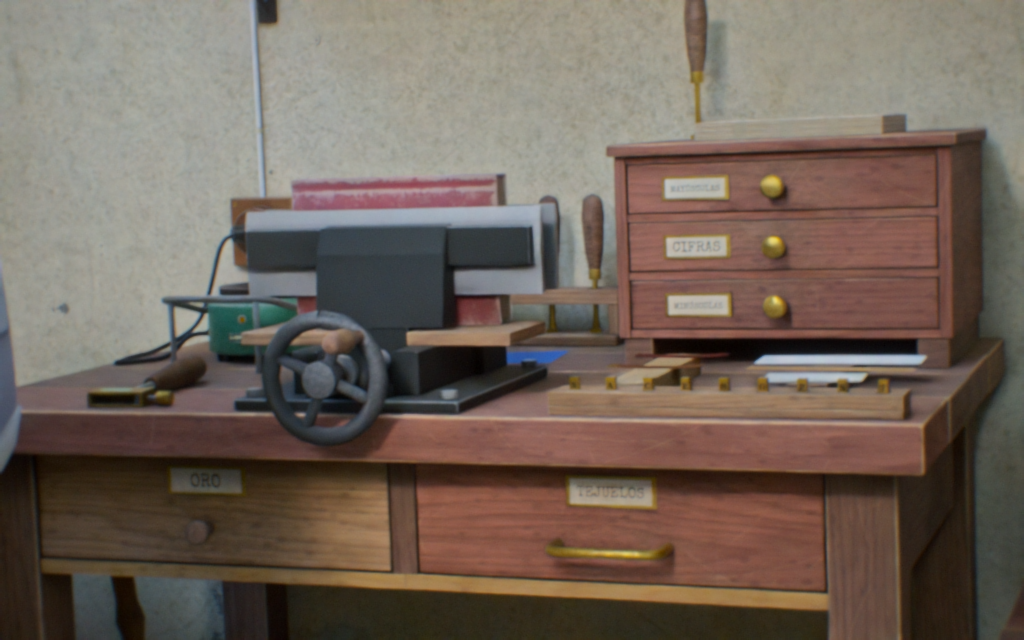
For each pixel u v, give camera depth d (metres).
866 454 1.626
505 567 1.803
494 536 1.803
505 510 1.797
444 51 2.376
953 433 1.772
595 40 2.310
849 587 1.691
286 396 1.832
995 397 2.197
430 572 1.832
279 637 2.473
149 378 1.963
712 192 1.994
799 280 1.976
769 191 1.948
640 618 2.370
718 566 1.733
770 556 1.716
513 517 1.795
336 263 1.886
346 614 2.505
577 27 2.316
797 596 1.711
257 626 2.445
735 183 1.987
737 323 2.003
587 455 1.710
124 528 1.938
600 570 1.771
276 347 1.761
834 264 1.962
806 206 1.965
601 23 2.305
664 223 2.018
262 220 1.941
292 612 2.532
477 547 1.810
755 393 1.673
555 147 2.341
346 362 1.782
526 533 1.792
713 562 1.734
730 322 2.005
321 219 1.919
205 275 2.522
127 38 2.522
